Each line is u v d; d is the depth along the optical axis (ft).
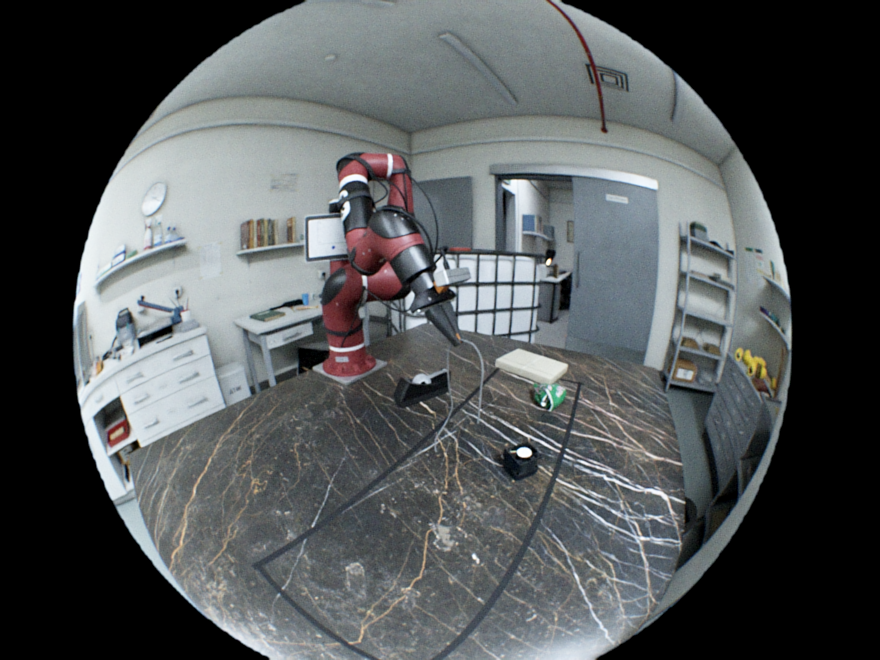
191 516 0.924
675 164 5.046
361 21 1.961
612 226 7.581
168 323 3.382
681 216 5.841
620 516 1.179
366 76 5.149
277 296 7.622
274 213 6.794
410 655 0.455
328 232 2.799
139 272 3.284
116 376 1.909
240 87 3.090
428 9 1.686
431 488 1.676
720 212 4.261
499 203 9.976
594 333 9.038
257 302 7.046
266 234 6.228
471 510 1.481
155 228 3.412
